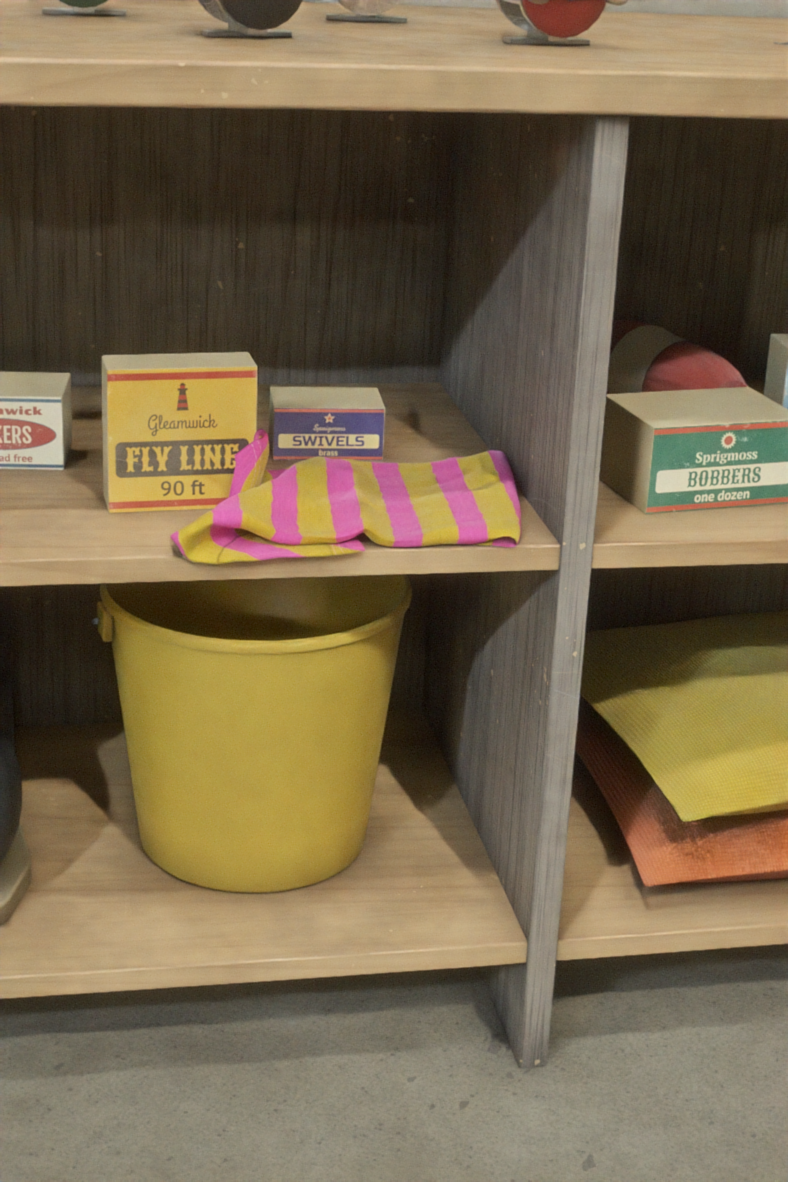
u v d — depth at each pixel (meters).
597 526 1.396
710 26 1.556
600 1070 1.526
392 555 1.334
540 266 1.384
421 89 1.197
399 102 1.197
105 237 1.634
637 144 1.692
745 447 1.431
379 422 1.505
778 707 1.578
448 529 1.339
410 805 1.685
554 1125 1.458
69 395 1.498
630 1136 1.449
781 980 1.659
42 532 1.334
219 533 1.320
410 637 1.839
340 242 1.675
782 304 1.778
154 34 1.299
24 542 1.314
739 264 1.754
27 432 1.449
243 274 1.670
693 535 1.387
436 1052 1.540
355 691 1.477
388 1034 1.561
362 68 1.185
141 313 1.666
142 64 1.159
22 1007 1.572
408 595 1.518
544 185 1.366
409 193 1.670
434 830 1.645
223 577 1.316
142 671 1.467
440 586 1.767
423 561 1.340
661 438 1.404
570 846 1.629
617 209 1.262
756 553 1.388
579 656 1.388
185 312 1.673
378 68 1.187
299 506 1.366
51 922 1.480
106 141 1.603
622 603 1.868
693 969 1.671
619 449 1.458
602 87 1.218
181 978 1.436
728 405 1.463
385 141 1.648
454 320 1.673
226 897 1.527
